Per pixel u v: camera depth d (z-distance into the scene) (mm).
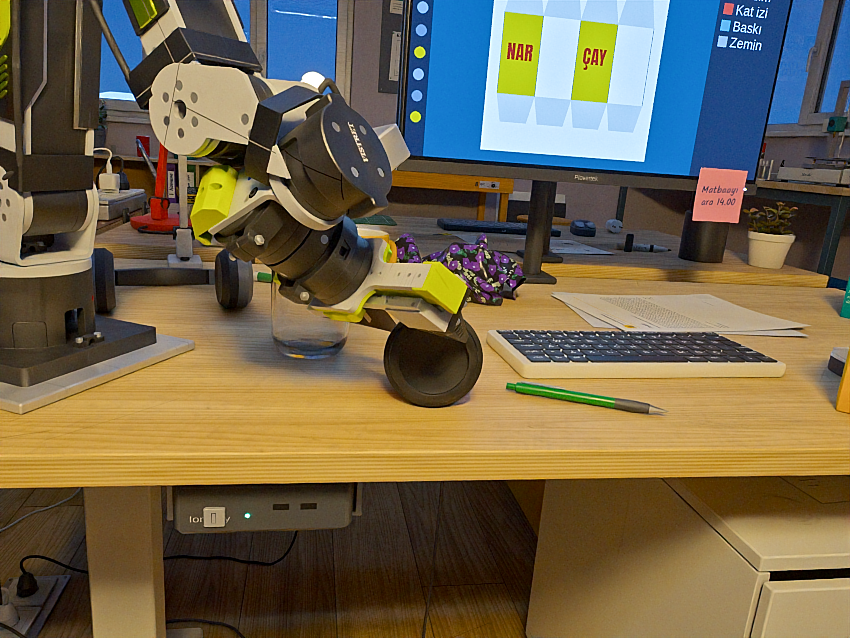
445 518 1700
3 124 496
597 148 912
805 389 661
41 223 521
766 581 614
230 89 379
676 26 884
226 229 408
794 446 519
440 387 536
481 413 537
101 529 779
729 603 650
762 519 671
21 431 447
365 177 381
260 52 4003
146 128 4032
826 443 530
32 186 501
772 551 616
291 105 373
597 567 941
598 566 938
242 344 668
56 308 543
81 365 543
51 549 1460
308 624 1292
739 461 510
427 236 1452
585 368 638
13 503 1623
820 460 523
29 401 475
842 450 524
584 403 573
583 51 873
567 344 695
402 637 1276
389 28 4095
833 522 676
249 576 1419
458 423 514
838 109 3016
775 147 3902
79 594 1328
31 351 532
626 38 878
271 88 439
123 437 449
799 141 3712
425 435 488
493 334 720
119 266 994
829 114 3533
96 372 538
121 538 786
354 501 537
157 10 395
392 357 523
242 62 430
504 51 856
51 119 505
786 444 522
